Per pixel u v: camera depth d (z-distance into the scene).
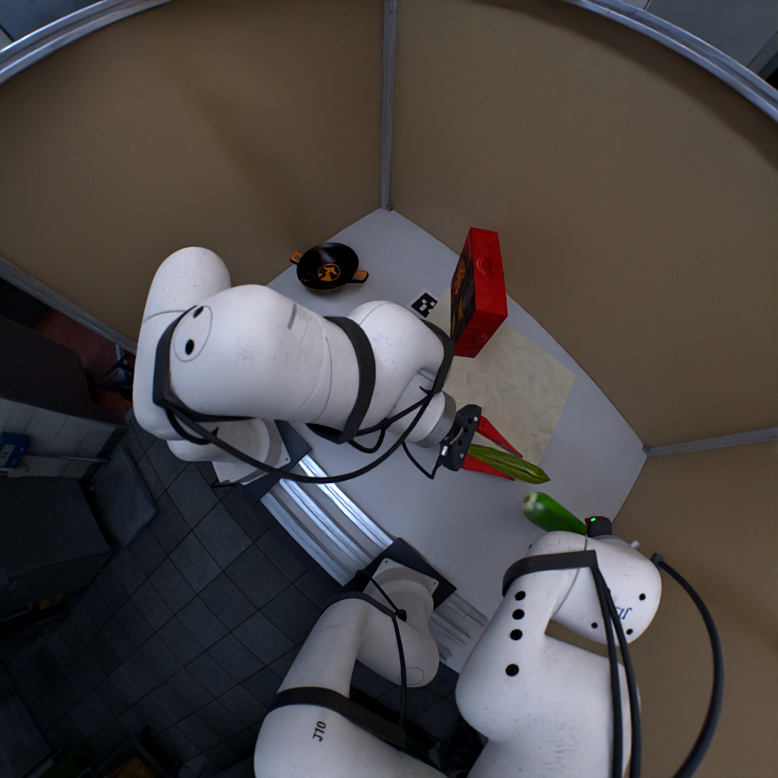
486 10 0.191
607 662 0.100
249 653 1.156
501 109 0.335
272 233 0.597
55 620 0.849
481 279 0.495
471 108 0.369
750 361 0.263
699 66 0.104
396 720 0.966
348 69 0.337
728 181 0.162
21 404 0.678
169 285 0.171
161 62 0.158
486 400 0.659
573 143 0.302
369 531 0.552
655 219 0.288
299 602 1.280
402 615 0.320
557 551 0.173
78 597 1.089
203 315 0.128
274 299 0.143
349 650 0.191
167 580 1.238
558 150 0.332
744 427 0.321
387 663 0.244
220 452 0.377
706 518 0.322
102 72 0.123
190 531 1.342
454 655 0.499
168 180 0.307
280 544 1.363
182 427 0.153
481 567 0.562
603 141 0.262
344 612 0.253
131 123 0.193
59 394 0.942
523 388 0.669
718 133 0.136
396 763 0.097
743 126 0.111
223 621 1.205
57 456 0.940
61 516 0.917
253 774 0.716
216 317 0.125
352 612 0.254
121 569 1.212
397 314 0.235
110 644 1.025
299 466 0.609
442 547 0.574
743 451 0.316
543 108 0.285
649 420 0.576
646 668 0.219
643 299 0.409
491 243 0.521
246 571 1.308
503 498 0.604
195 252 0.190
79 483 1.201
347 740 0.100
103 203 0.244
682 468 0.470
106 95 0.144
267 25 0.194
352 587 0.513
